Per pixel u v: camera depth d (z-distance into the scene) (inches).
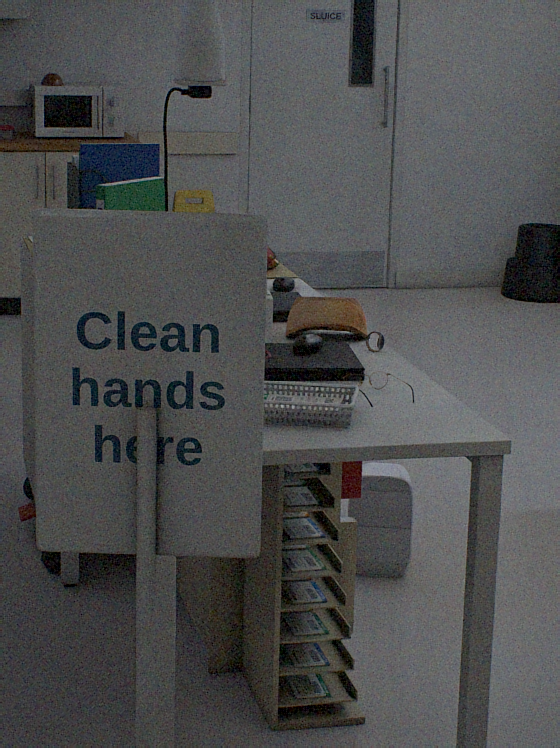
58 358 72.55
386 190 369.84
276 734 155.23
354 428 128.51
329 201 367.43
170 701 125.62
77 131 334.15
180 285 71.58
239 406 72.80
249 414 72.87
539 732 156.99
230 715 158.93
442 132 368.91
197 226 70.94
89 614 182.75
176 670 168.79
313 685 159.49
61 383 72.82
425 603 188.37
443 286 377.21
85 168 186.95
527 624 183.02
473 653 130.61
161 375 72.58
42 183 329.02
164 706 125.60
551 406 275.89
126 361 72.48
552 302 363.10
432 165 370.23
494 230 377.35
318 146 363.84
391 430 128.21
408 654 174.18
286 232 366.89
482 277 378.86
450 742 154.49
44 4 342.60
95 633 177.61
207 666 169.94
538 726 158.24
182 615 183.13
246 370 72.40
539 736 156.16
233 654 168.21
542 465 242.54
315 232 368.42
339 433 127.02
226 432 73.10
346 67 361.01
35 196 329.32
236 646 168.07
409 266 374.75
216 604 166.46
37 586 190.58
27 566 196.81
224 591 166.31
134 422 73.13
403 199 370.60
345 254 371.20
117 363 72.51
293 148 362.66
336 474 166.04
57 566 194.44
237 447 73.25
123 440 73.35
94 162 187.08
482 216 375.87
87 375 72.69
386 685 166.48
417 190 370.84
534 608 187.70
